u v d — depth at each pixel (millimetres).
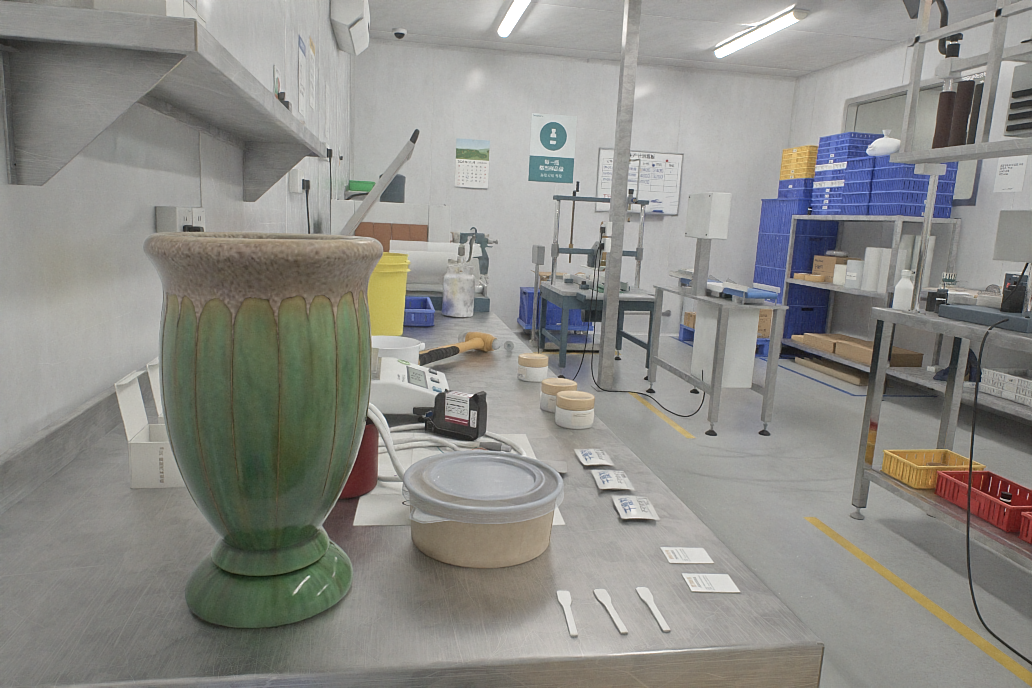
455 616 534
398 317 1713
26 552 596
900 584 2155
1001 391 3824
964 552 2401
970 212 4630
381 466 840
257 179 1820
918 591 2118
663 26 5143
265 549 520
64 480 751
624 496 769
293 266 452
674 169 6585
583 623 533
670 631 528
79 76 710
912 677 1702
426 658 481
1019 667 1763
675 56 6026
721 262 6837
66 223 834
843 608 2001
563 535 681
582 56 6195
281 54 2362
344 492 734
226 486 482
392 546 640
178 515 681
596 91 6351
